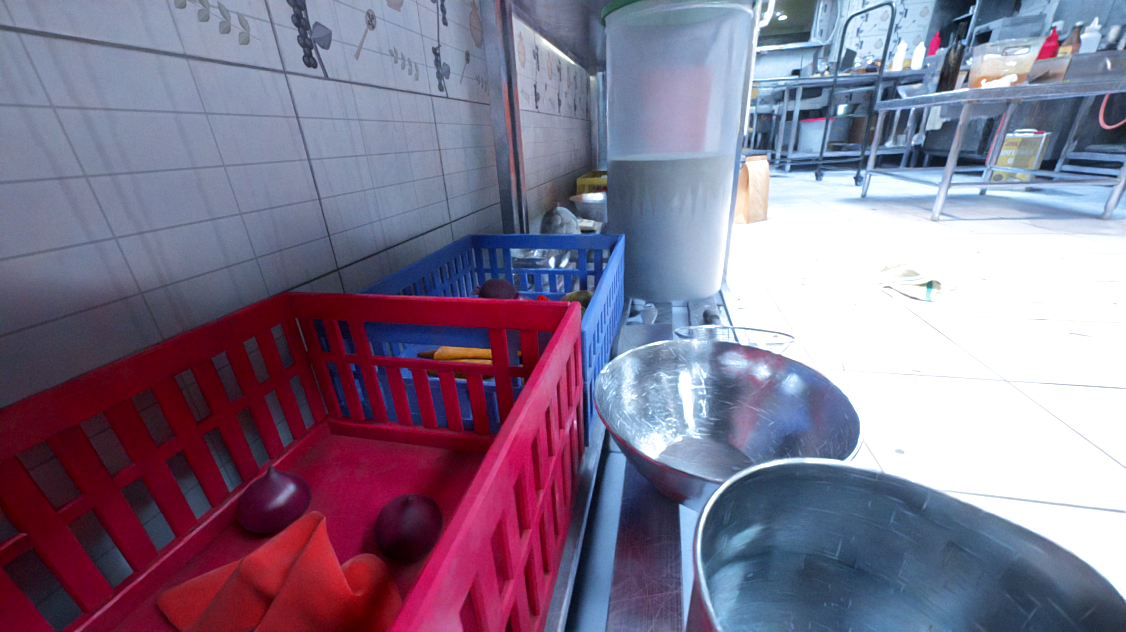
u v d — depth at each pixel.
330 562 0.288
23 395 0.335
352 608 0.268
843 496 0.195
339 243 0.656
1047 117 3.018
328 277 0.638
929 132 4.077
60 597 0.361
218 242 0.477
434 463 0.472
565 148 2.115
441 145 0.942
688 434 0.502
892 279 1.335
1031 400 0.760
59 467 0.357
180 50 0.431
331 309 0.454
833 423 0.399
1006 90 1.841
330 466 0.476
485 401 0.465
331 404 0.519
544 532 0.307
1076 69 1.824
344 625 0.268
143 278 0.409
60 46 0.346
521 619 0.251
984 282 1.307
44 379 0.346
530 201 1.596
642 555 0.369
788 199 2.976
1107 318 1.041
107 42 0.376
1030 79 2.013
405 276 0.679
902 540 0.187
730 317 0.875
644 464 0.348
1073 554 0.145
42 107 0.338
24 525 0.279
